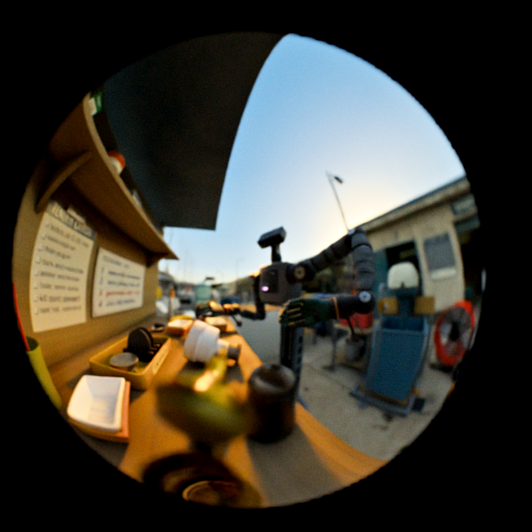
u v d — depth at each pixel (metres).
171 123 0.213
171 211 0.738
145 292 0.620
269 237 0.660
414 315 1.600
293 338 0.653
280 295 0.585
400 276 0.626
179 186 0.532
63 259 0.106
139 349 0.234
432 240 0.891
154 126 0.200
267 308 1.867
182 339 0.427
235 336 0.515
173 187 0.530
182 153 0.350
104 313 0.263
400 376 0.310
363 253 0.261
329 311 0.255
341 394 0.654
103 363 0.130
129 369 0.144
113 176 0.134
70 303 0.124
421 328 0.423
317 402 0.655
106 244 0.283
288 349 0.666
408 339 0.370
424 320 0.381
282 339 0.718
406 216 1.424
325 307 0.262
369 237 2.584
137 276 0.518
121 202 0.214
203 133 0.283
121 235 0.366
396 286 0.653
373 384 0.487
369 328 0.922
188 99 0.147
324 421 0.435
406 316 0.558
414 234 1.340
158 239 0.482
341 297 0.244
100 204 0.187
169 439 0.054
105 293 0.279
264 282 0.684
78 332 0.133
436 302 0.761
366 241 0.273
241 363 0.296
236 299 7.048
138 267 0.526
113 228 0.308
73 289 0.141
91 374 0.085
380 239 2.265
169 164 0.387
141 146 0.255
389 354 0.474
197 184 0.539
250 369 0.267
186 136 0.281
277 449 0.059
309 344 1.930
